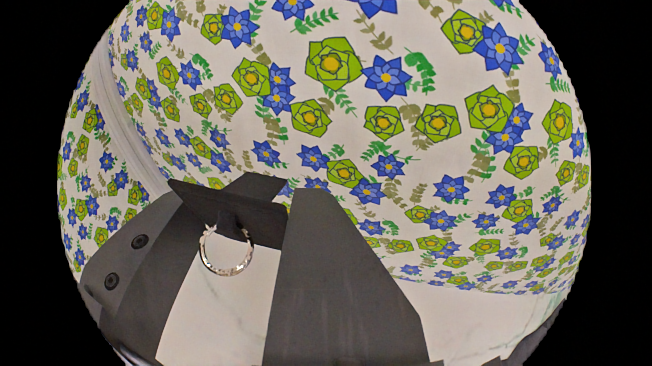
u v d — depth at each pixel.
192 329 0.269
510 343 0.205
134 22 0.127
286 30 0.121
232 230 0.083
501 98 0.105
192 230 0.096
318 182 0.213
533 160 0.120
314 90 0.147
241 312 0.290
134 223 0.076
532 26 0.059
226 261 0.343
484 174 0.146
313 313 0.051
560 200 0.126
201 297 0.304
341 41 0.117
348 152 0.176
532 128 0.106
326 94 0.147
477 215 0.176
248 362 0.243
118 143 0.246
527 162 0.124
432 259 0.247
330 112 0.156
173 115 0.210
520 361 0.163
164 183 0.331
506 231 0.176
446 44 0.098
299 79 0.144
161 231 0.073
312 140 0.179
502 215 0.165
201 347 0.252
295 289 0.057
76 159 0.175
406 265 0.274
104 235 0.242
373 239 0.252
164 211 0.084
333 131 0.167
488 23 0.078
